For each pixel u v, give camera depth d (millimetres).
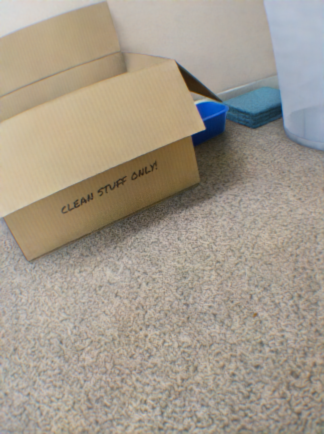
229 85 1079
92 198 673
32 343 509
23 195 543
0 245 754
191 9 908
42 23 732
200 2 907
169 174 724
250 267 546
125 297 554
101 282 593
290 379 377
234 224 640
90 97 573
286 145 836
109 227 718
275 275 520
